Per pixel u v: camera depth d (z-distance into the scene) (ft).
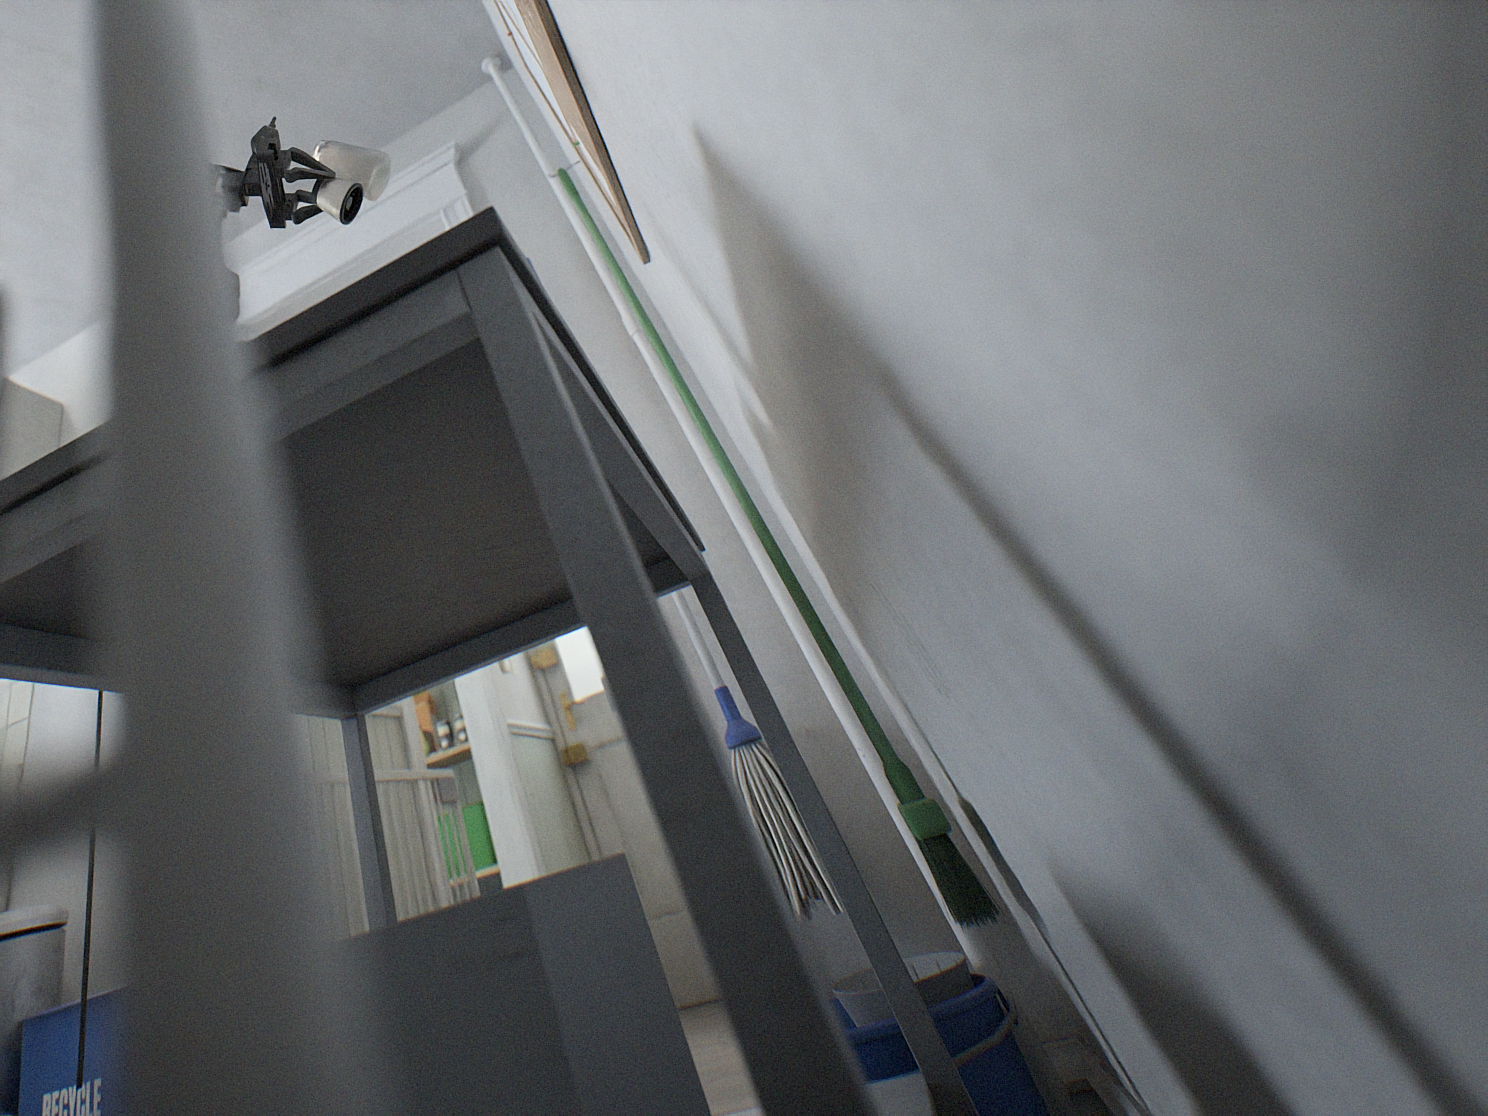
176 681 0.212
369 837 4.048
